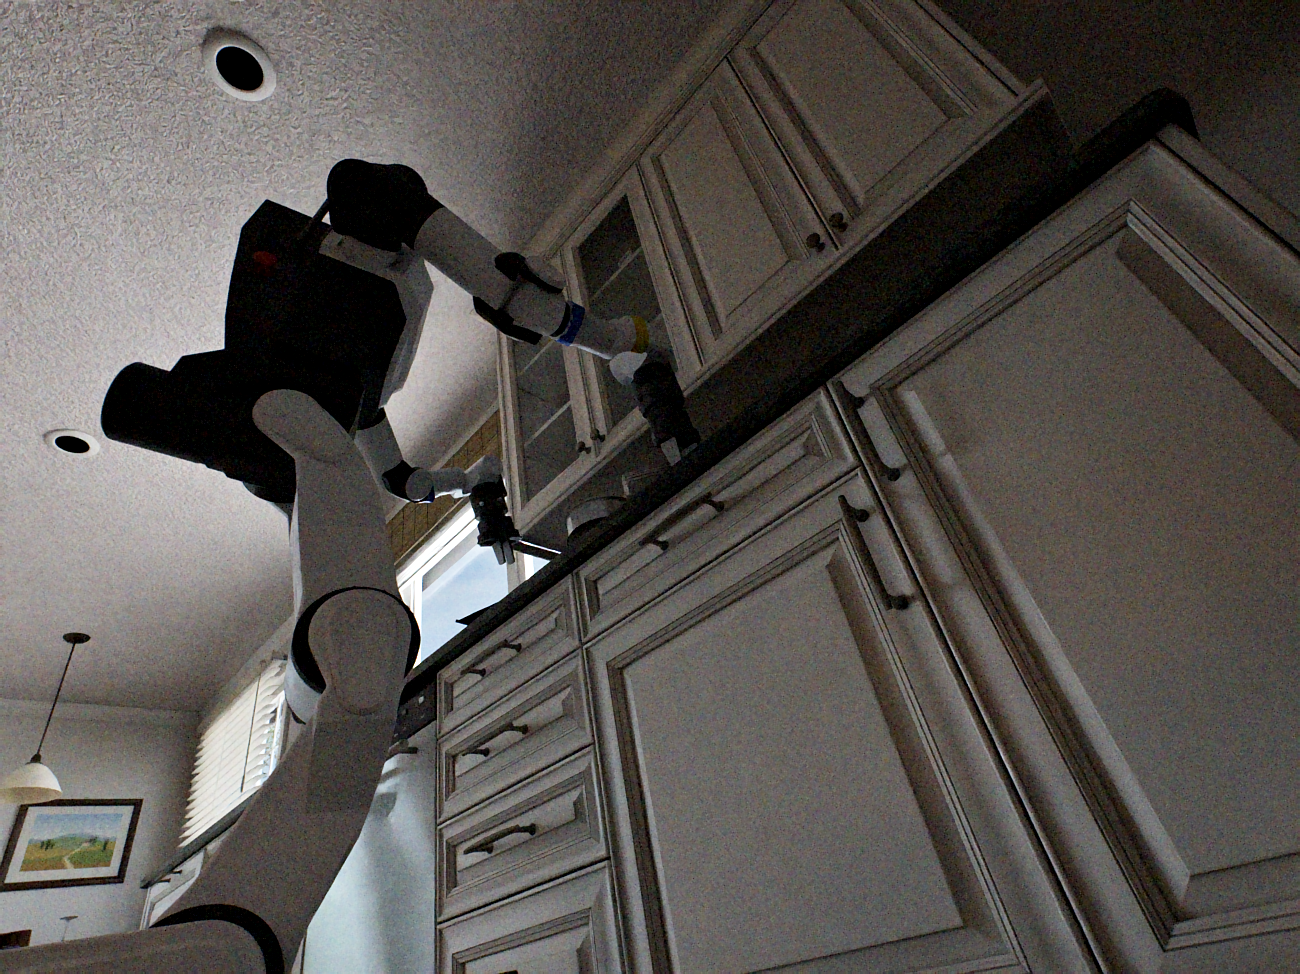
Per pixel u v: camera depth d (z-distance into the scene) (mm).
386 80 1943
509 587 2720
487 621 1393
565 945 1024
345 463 927
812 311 1538
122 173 2004
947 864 690
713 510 1072
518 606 1364
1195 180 712
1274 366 627
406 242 1092
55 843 4141
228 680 4703
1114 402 705
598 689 1141
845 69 1595
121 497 3077
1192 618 606
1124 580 651
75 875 4128
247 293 1005
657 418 1240
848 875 752
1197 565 615
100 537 3266
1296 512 577
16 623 3690
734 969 814
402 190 1062
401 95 1982
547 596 1326
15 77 1771
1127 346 712
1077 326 755
